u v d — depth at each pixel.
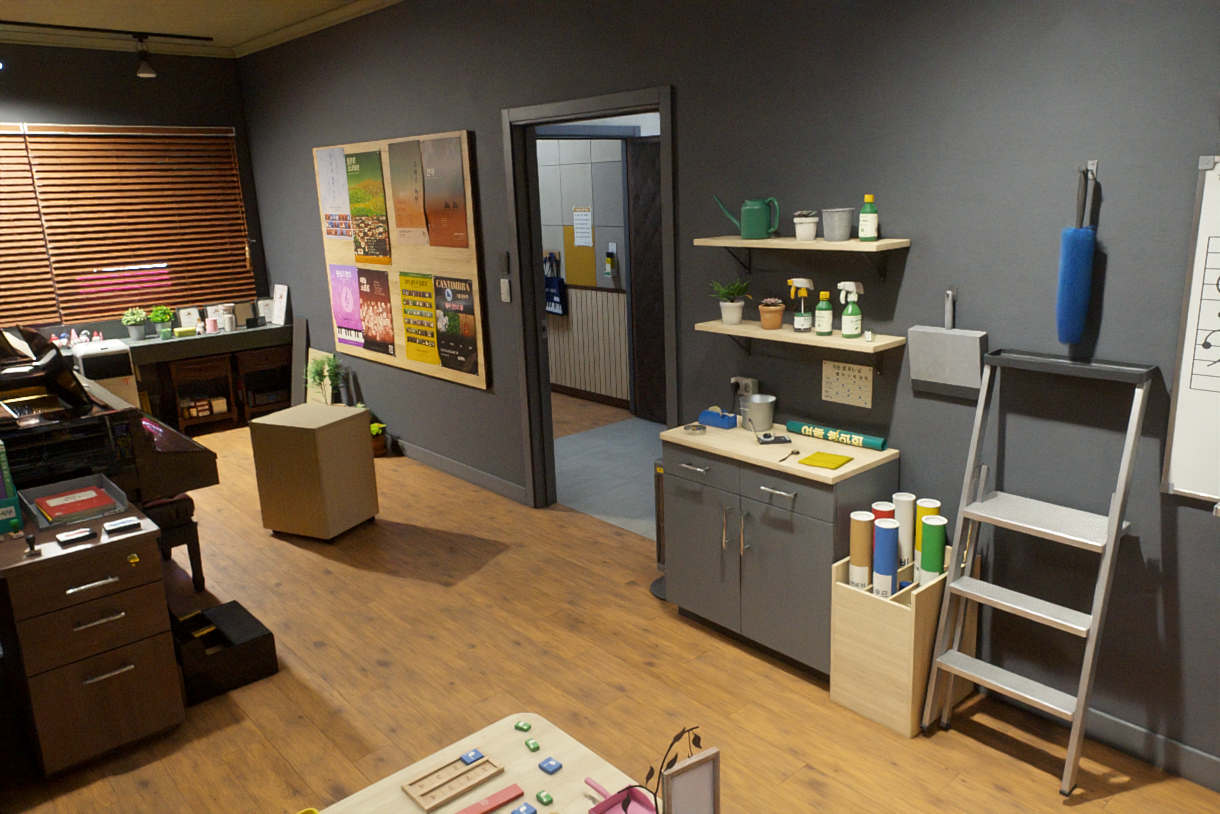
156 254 6.807
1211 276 2.365
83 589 2.748
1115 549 2.510
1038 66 2.602
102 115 6.482
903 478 3.186
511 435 5.066
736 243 3.303
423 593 4.026
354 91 5.691
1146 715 2.719
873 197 2.948
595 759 1.932
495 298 4.930
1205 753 2.614
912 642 2.793
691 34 3.540
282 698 3.249
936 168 2.884
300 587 4.146
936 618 2.864
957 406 2.980
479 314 5.031
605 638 3.564
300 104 6.312
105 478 3.231
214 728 3.090
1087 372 2.547
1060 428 2.742
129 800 2.751
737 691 3.165
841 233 3.033
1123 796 2.595
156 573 2.919
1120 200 2.506
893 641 2.846
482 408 5.248
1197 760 2.626
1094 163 2.535
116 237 6.619
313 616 3.858
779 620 3.223
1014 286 2.766
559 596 3.939
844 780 2.691
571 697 3.170
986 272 2.823
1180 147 2.380
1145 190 2.457
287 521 4.705
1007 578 2.964
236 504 5.292
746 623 3.353
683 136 3.669
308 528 4.648
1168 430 2.504
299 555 4.510
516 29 4.355
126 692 2.919
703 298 3.752
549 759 1.922
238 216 7.129
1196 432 2.458
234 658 3.299
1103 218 2.546
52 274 6.466
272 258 7.239
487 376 5.121
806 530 3.050
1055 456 2.770
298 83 6.272
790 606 3.170
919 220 2.959
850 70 3.049
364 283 6.029
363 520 4.837
